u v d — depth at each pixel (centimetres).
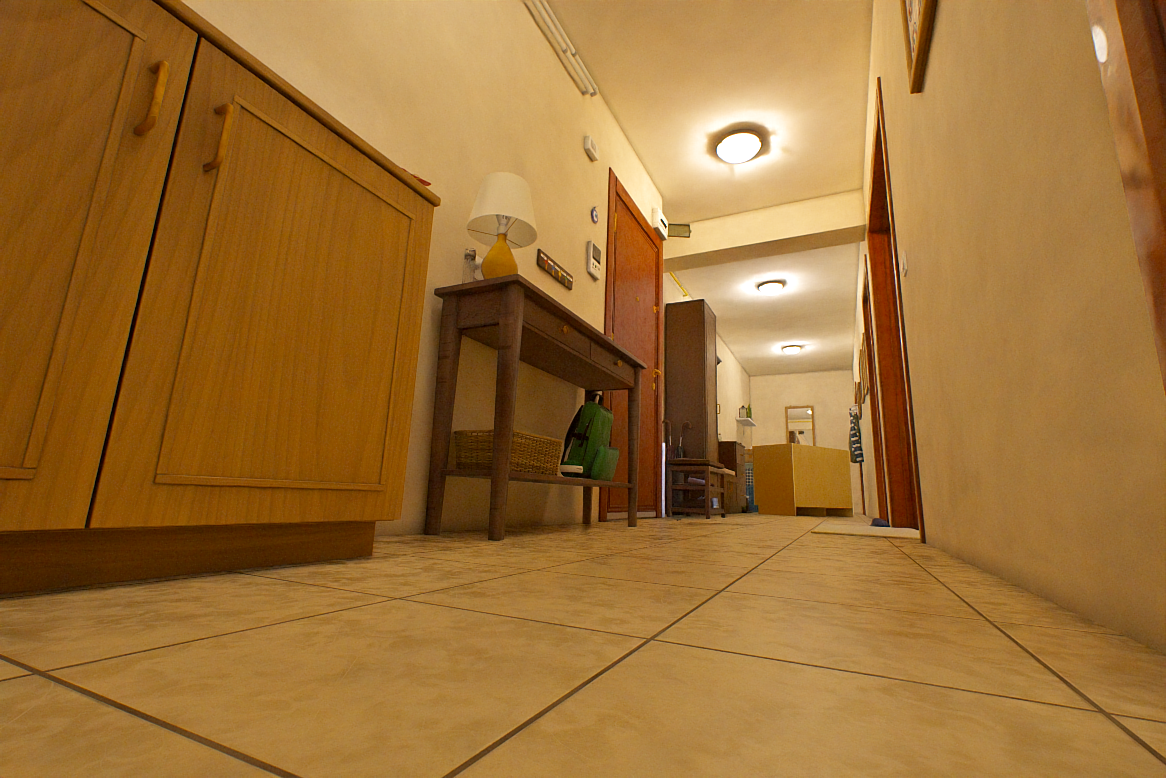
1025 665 46.5
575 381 248.5
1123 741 31.5
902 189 205.0
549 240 254.9
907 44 156.8
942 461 160.6
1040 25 70.6
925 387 182.5
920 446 203.3
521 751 27.5
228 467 76.2
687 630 54.4
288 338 85.8
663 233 414.1
